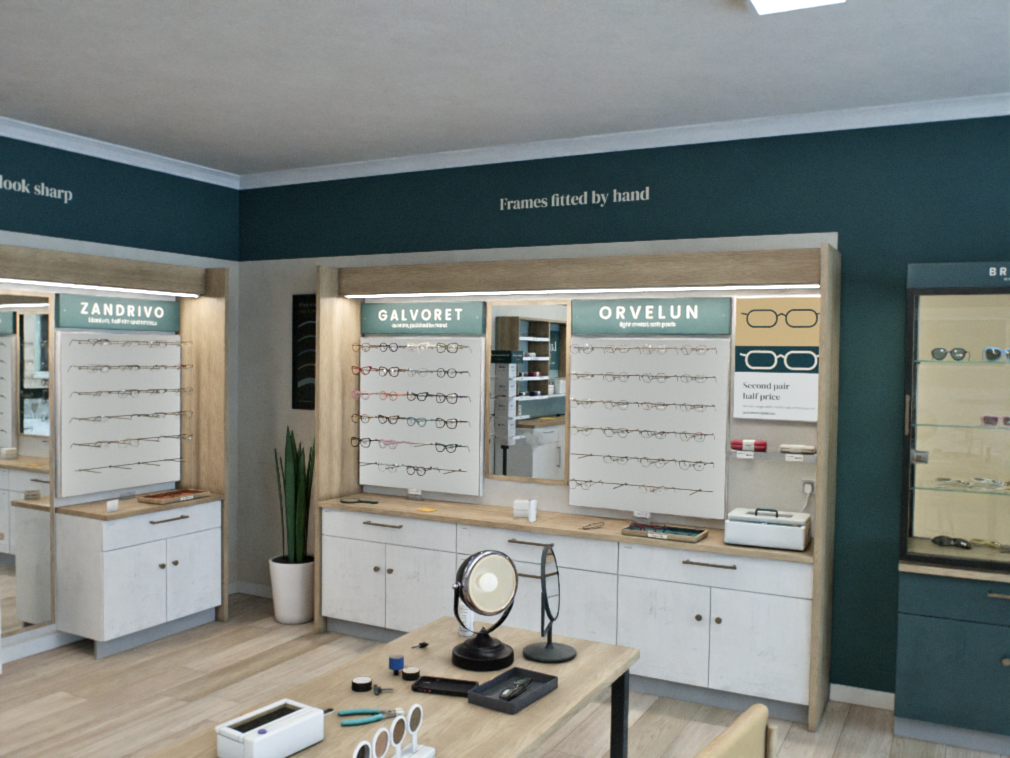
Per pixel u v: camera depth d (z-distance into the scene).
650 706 3.985
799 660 3.755
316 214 5.426
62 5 2.841
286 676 4.287
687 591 3.978
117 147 4.805
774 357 4.117
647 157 4.440
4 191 4.314
